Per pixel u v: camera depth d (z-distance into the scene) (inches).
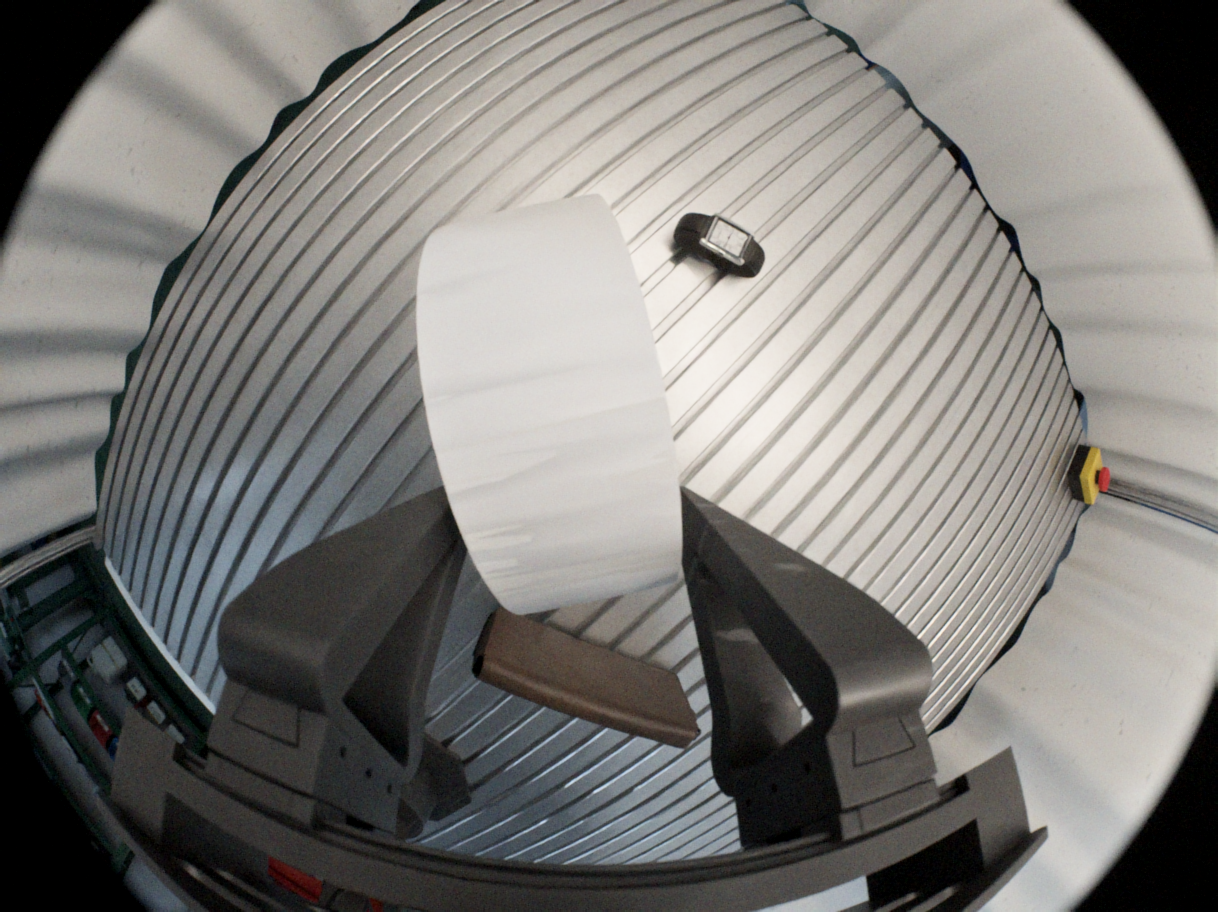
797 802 2.01
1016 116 9.11
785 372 16.01
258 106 10.33
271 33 6.83
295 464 14.65
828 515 17.01
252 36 6.08
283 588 2.08
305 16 7.65
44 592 26.89
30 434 5.72
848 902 13.88
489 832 18.02
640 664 16.18
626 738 17.83
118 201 6.04
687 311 15.00
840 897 14.69
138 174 6.37
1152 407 10.53
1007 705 16.10
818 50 13.34
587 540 3.53
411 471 15.40
